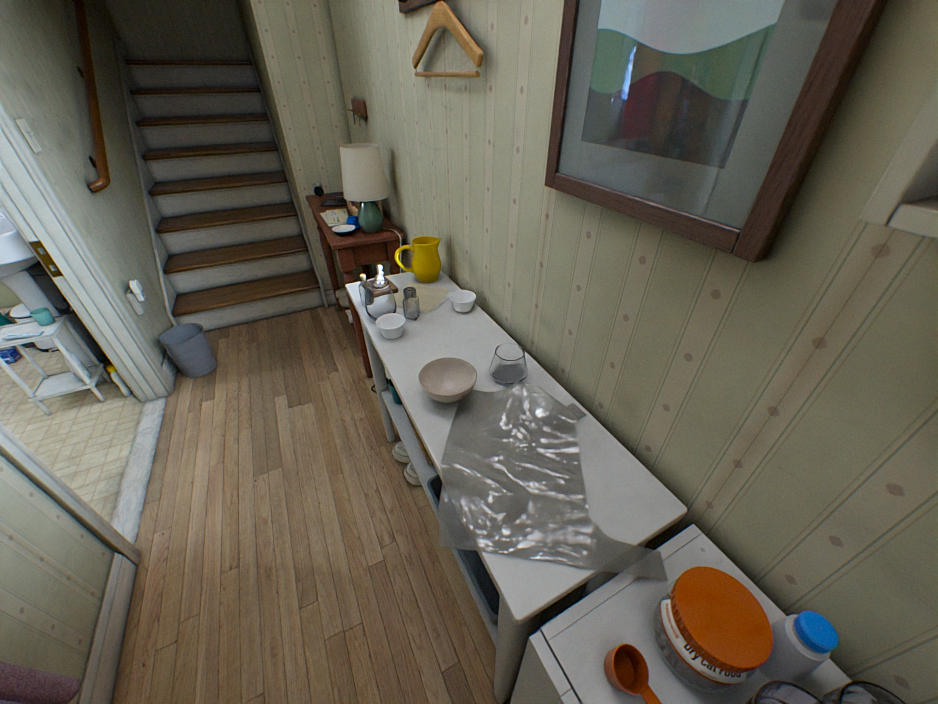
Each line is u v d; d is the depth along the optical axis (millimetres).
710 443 575
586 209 679
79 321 2010
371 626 1148
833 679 459
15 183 1308
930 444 352
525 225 864
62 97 1711
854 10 304
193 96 2887
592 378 794
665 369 616
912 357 348
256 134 3006
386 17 1266
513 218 901
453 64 956
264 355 2262
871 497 406
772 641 413
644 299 616
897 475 380
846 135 348
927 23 287
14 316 2103
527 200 831
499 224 967
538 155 757
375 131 1745
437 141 1167
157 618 1151
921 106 302
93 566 1093
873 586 425
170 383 1984
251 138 3005
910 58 300
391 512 1455
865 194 348
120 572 1179
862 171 345
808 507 469
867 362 379
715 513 601
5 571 825
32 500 954
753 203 414
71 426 1782
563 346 858
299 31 1902
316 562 1299
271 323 2555
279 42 1889
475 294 1220
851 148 348
